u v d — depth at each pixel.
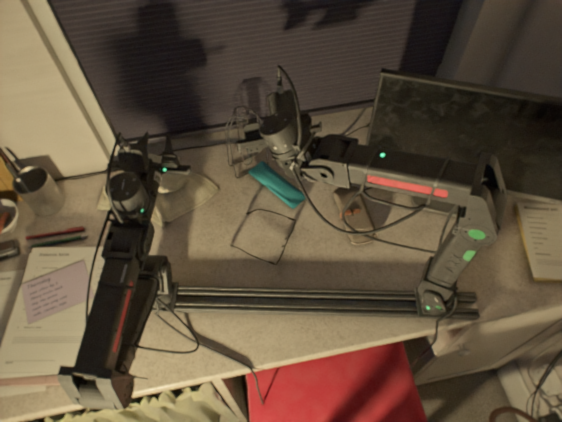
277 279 1.074
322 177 0.741
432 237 1.125
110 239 0.815
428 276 0.877
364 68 1.188
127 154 0.806
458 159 1.073
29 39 0.900
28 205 1.204
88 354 0.707
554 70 1.039
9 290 1.074
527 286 1.050
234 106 1.218
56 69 0.969
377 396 1.142
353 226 1.117
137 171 0.826
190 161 1.273
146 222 0.824
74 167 1.230
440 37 1.152
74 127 1.113
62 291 1.043
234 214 1.175
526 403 1.573
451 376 1.658
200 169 1.257
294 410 1.134
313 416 1.124
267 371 1.194
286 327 1.011
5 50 0.910
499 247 1.106
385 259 1.095
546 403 1.486
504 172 1.067
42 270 1.074
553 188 1.066
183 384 0.956
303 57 1.121
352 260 1.096
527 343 1.396
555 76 1.039
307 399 1.144
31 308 1.022
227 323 1.019
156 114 1.185
